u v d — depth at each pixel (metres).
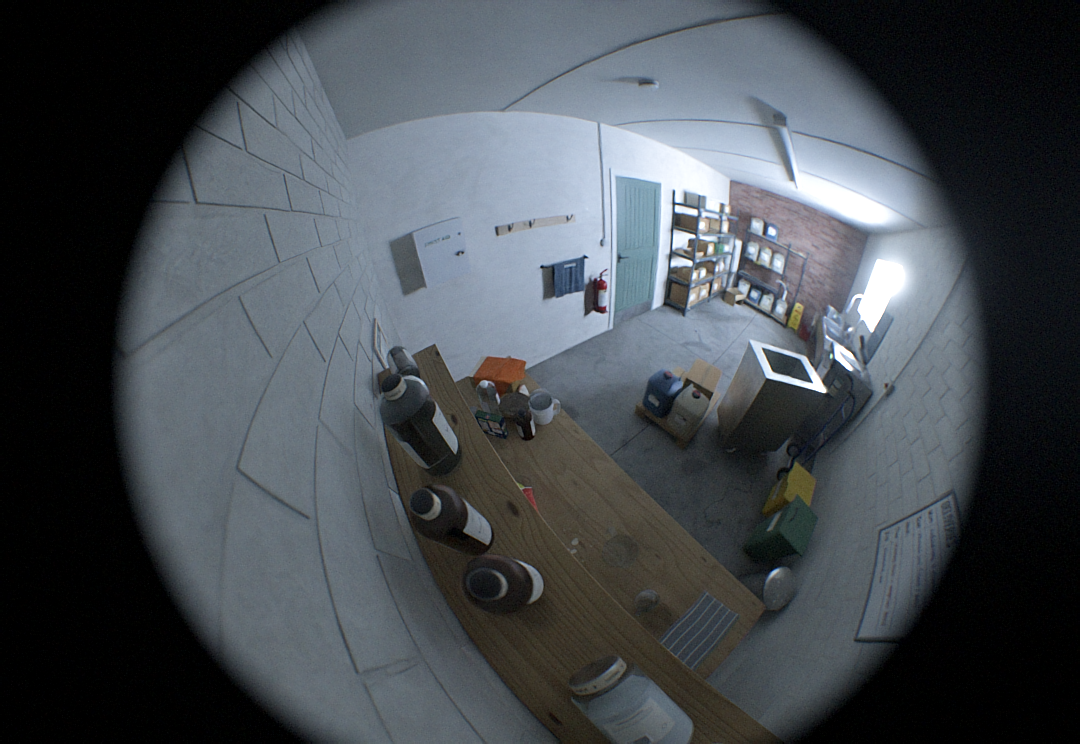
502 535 0.339
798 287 2.778
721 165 2.065
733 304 3.816
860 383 0.848
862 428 0.762
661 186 2.300
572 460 1.059
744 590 0.472
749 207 3.015
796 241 2.487
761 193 2.558
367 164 0.821
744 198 2.980
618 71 0.465
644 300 3.450
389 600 0.142
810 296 2.751
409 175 1.073
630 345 3.045
